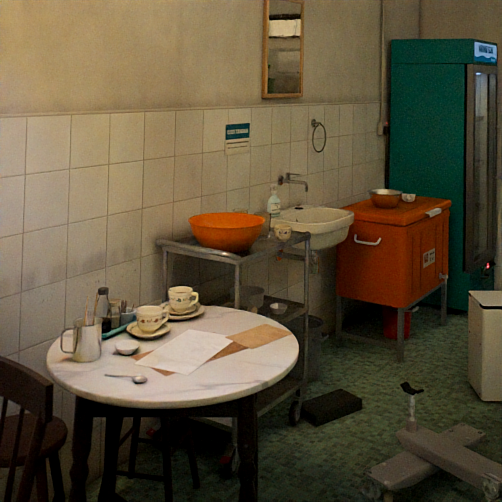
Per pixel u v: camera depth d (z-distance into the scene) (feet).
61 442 7.153
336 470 9.424
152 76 10.040
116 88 9.444
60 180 8.618
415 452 8.876
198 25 10.925
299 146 13.484
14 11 8.086
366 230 13.523
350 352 13.533
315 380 12.237
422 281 13.828
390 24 17.243
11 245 8.022
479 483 8.157
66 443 8.690
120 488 8.908
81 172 8.901
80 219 8.885
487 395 11.499
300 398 10.705
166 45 10.295
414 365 12.976
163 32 10.240
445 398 11.645
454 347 13.902
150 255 9.970
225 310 8.154
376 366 12.894
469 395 11.776
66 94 8.724
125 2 9.590
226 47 11.540
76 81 8.859
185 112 10.627
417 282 13.654
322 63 14.307
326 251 14.391
